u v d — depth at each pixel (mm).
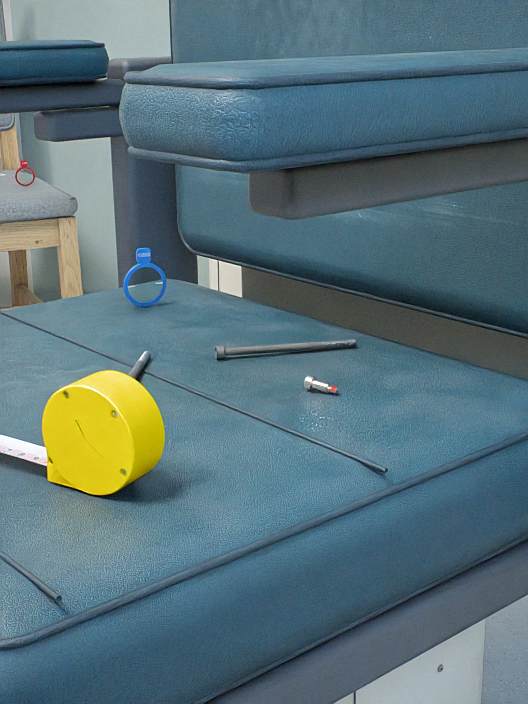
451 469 602
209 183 946
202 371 741
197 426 641
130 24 2194
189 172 966
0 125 2366
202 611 491
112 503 541
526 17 663
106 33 2268
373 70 383
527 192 689
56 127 953
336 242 836
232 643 506
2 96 917
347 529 549
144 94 382
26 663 438
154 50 2149
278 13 833
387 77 388
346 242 827
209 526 518
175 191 1052
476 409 662
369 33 765
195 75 366
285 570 523
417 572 592
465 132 422
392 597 587
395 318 911
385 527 566
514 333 730
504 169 486
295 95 360
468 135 424
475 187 478
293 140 363
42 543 500
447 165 460
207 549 504
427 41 726
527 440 646
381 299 822
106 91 982
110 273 2457
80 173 2468
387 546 566
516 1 666
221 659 503
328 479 569
